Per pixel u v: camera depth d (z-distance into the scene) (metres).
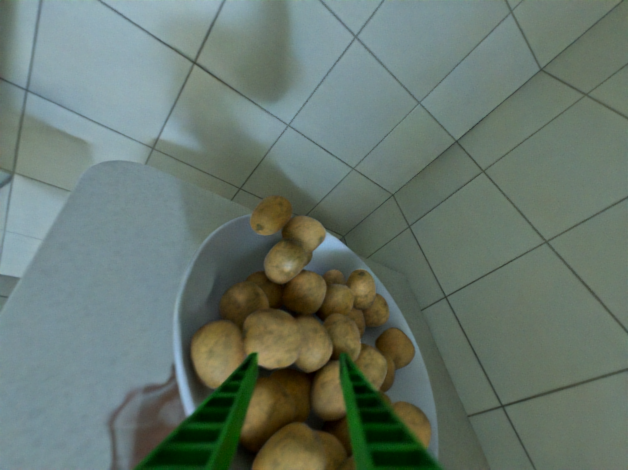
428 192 0.724
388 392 0.372
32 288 0.224
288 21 0.479
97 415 0.205
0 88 0.485
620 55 0.509
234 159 0.652
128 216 0.314
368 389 0.135
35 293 0.224
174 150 0.614
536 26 0.545
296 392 0.260
